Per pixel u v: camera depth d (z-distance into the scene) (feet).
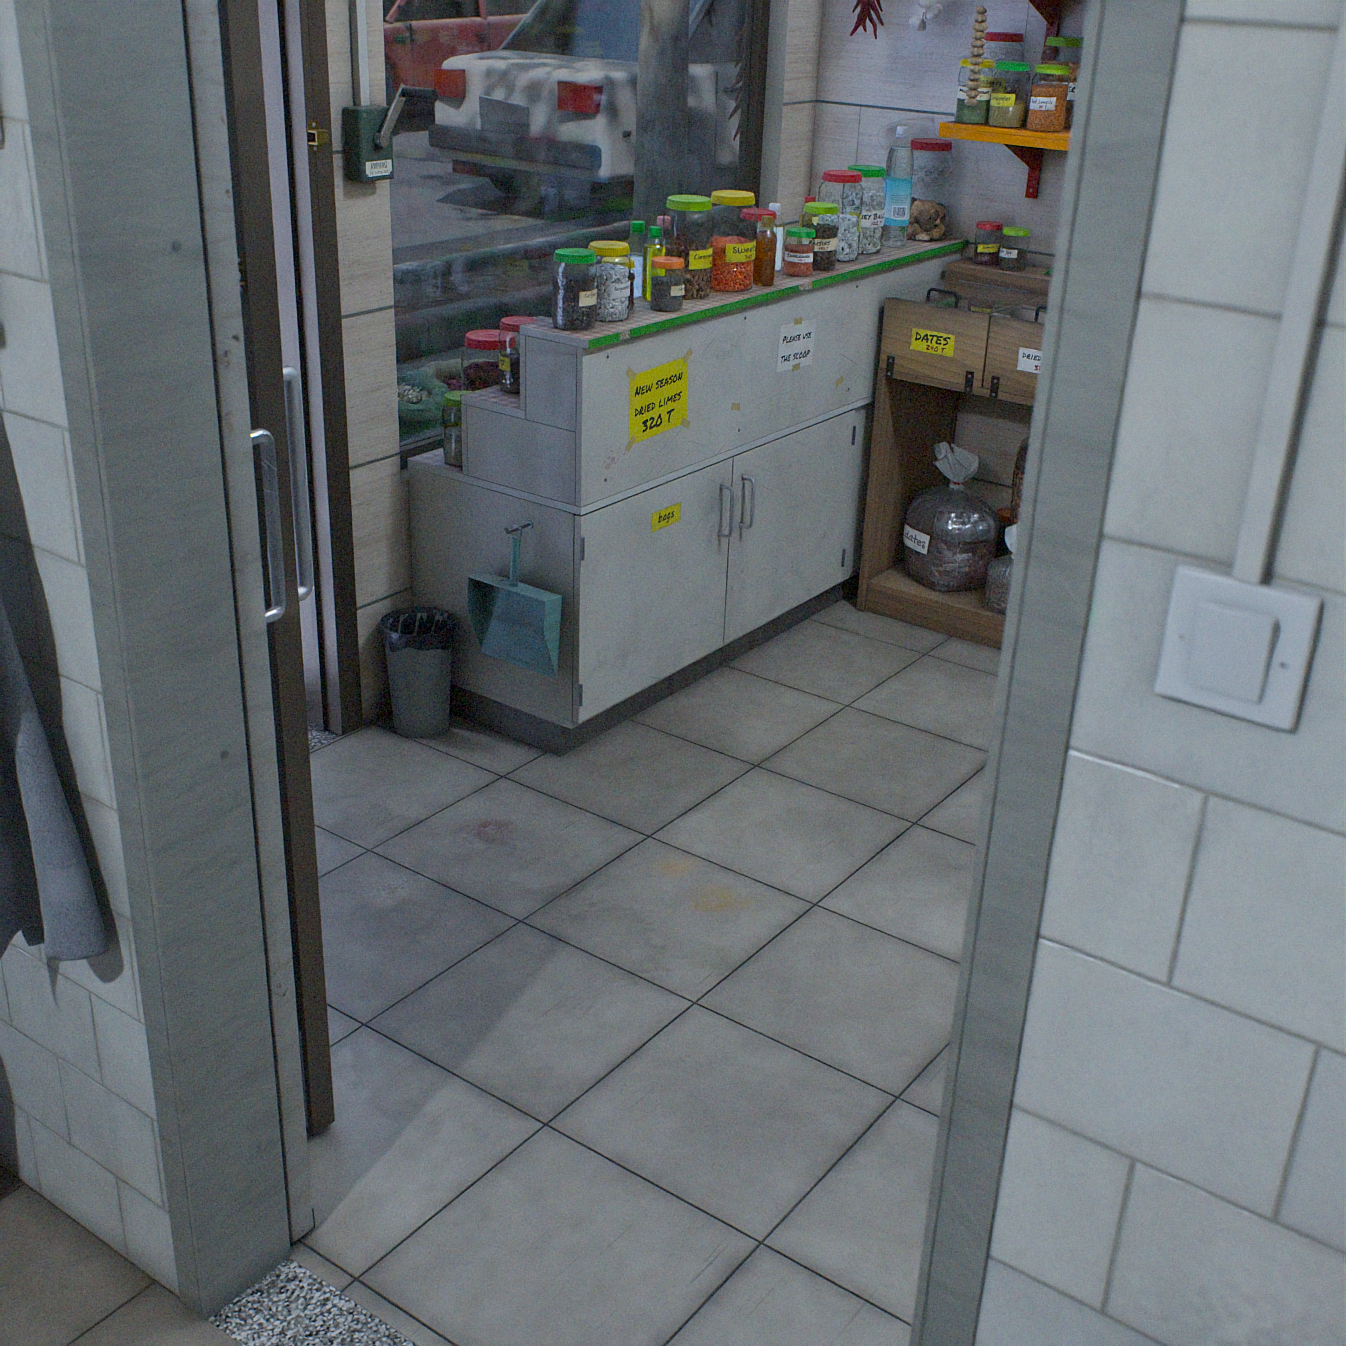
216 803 6.142
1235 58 2.849
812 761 11.848
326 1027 7.825
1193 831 3.391
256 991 6.617
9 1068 7.329
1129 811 3.466
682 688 12.898
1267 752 3.236
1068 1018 3.738
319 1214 7.538
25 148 5.027
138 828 5.937
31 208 5.106
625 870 10.386
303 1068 7.821
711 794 11.344
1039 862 3.633
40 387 5.402
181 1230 6.802
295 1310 7.013
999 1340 4.203
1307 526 3.041
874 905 10.112
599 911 9.943
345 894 10.018
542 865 10.406
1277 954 3.367
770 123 14.517
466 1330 6.947
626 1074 8.537
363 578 11.691
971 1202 4.090
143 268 5.222
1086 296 3.140
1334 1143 3.432
